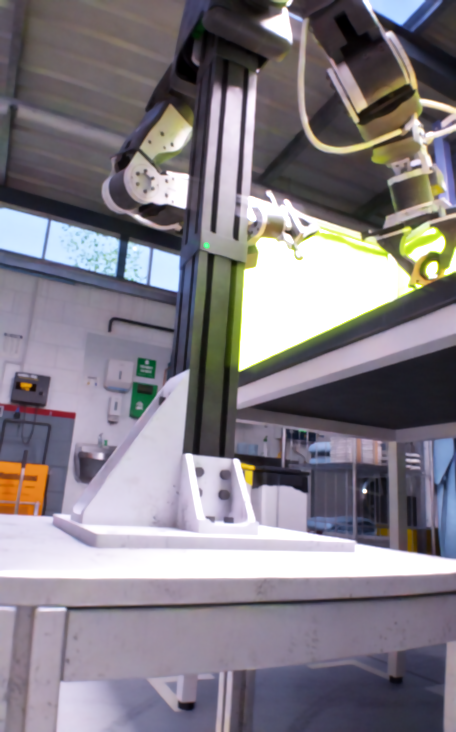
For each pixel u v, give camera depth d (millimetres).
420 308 631
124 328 4928
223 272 555
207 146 582
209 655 270
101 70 3483
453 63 2984
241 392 1117
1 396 4326
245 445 5225
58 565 267
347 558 408
